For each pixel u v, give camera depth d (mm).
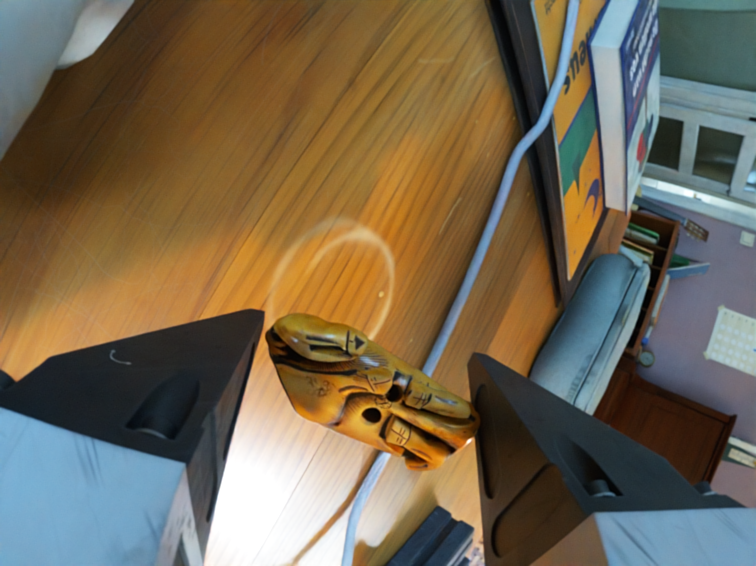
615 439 85
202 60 104
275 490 189
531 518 74
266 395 166
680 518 58
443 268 238
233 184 126
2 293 83
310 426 193
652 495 65
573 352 425
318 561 242
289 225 148
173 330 87
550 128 264
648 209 2247
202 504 64
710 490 69
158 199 110
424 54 170
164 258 117
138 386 64
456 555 334
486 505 91
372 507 271
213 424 67
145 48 91
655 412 1730
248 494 175
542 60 225
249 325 101
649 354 2072
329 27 131
